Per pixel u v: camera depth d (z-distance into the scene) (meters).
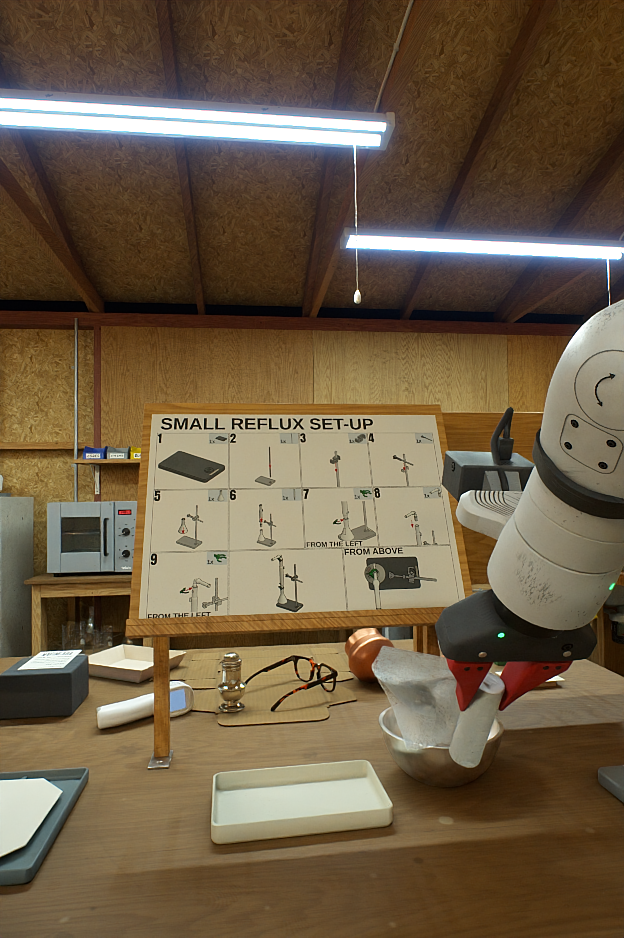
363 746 0.833
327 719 0.937
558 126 2.327
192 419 0.821
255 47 1.971
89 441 3.246
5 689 0.952
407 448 0.840
